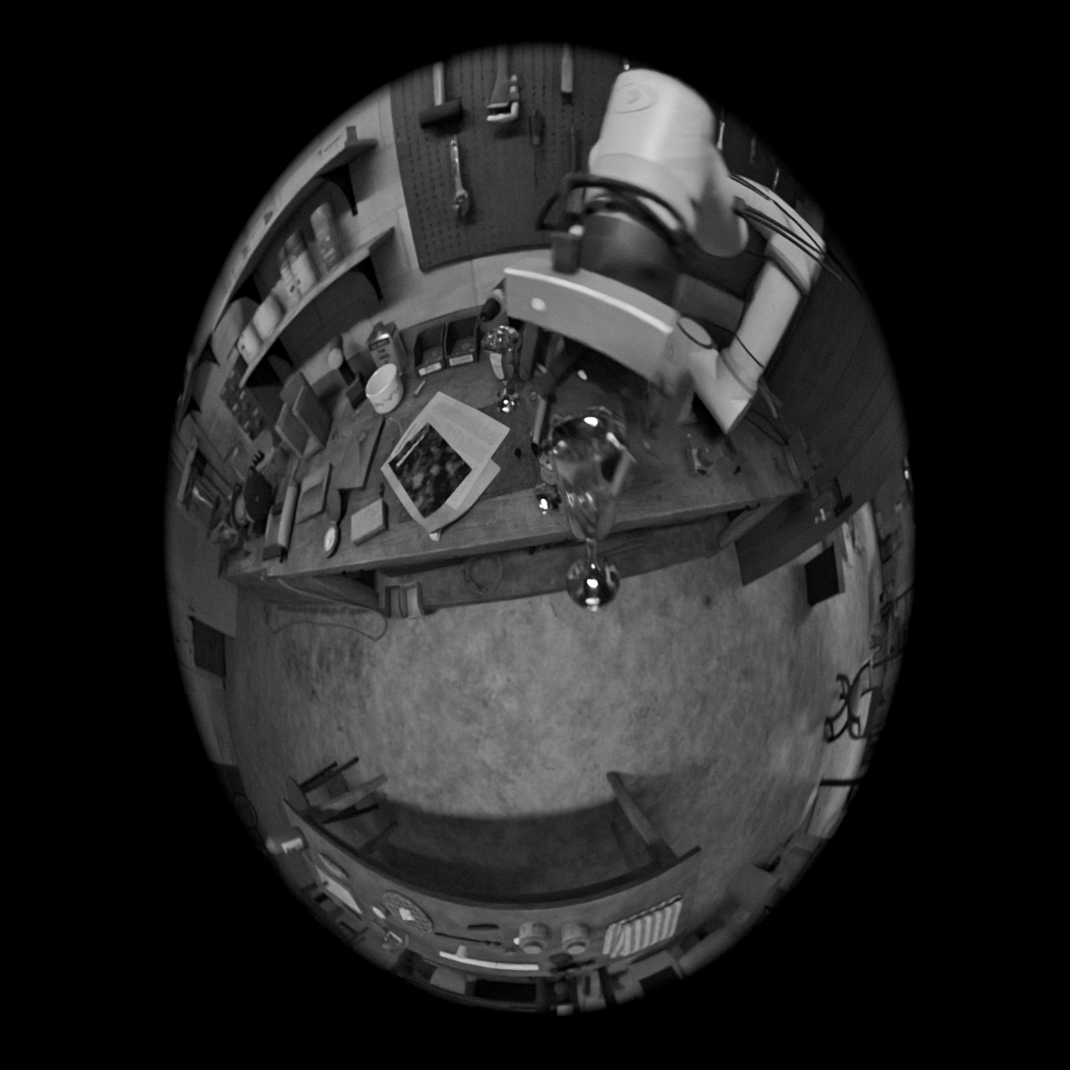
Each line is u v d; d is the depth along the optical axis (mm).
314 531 520
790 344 611
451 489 540
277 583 783
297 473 594
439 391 655
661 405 452
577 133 200
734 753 971
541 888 754
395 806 908
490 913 238
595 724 1143
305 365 551
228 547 490
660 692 1179
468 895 311
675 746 1061
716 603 1322
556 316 102
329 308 450
